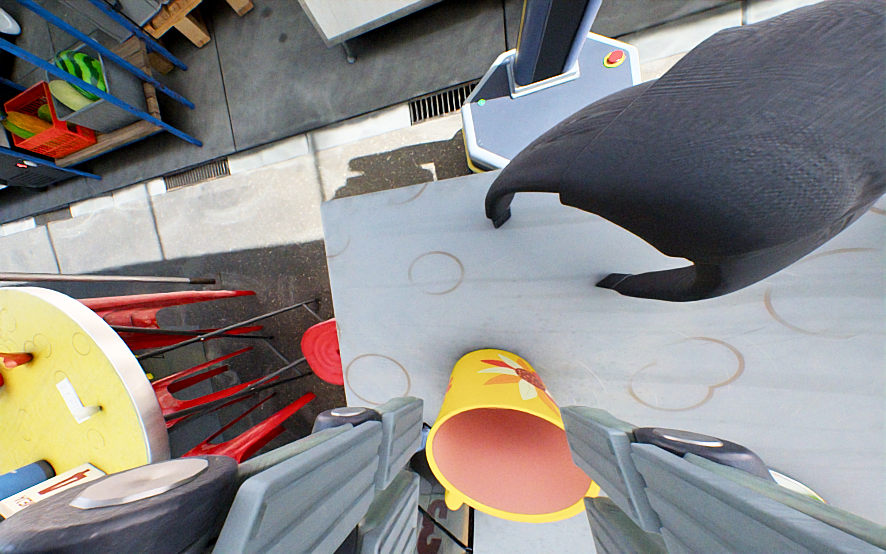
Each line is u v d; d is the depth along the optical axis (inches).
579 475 3.96
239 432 54.68
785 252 2.07
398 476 2.36
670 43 26.82
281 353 48.23
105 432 14.87
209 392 55.58
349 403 9.53
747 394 6.07
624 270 6.45
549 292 7.02
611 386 6.89
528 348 7.38
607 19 28.03
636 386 6.72
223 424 55.84
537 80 21.27
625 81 20.41
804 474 5.96
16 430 18.44
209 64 44.11
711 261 2.15
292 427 49.98
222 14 42.03
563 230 6.72
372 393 9.14
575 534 7.71
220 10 42.03
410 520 2.10
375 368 8.97
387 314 8.55
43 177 55.85
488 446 5.69
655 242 2.18
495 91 23.15
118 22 37.40
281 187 43.23
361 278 8.65
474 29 31.84
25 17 56.71
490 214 5.83
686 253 2.07
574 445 2.25
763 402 6.00
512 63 21.84
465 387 4.96
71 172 54.68
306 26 38.12
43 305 14.97
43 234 66.40
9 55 60.28
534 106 22.43
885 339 5.29
